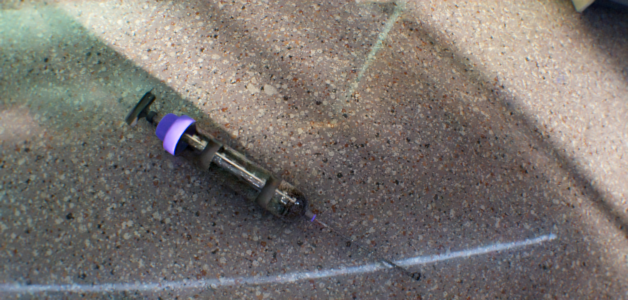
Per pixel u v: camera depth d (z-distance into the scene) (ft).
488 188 2.601
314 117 2.487
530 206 2.635
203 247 2.089
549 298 2.434
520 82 3.003
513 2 3.339
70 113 2.148
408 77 2.749
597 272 2.594
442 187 2.524
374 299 2.195
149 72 2.346
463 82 2.853
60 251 1.893
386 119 2.595
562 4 3.552
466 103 2.793
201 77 2.411
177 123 2.041
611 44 3.566
